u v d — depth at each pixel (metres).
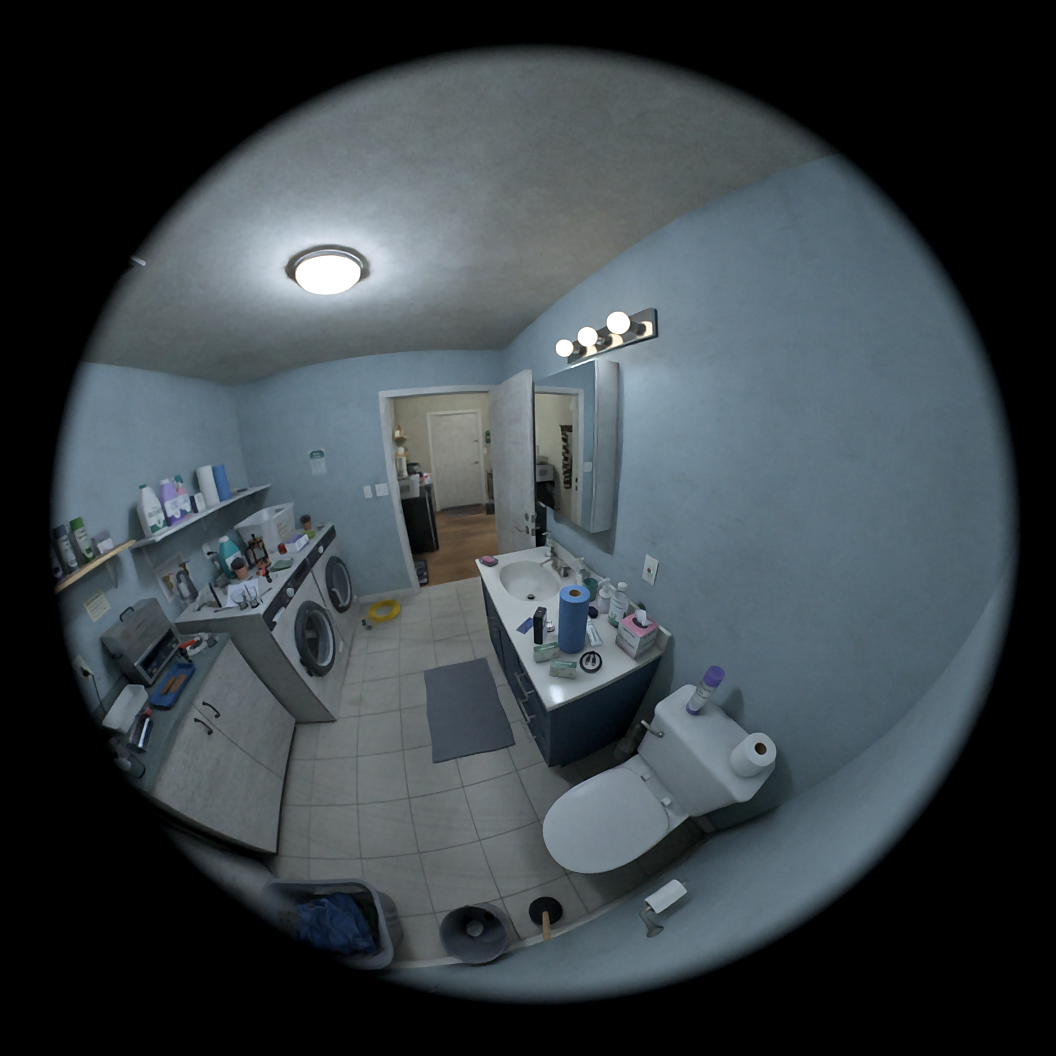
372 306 0.966
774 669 0.498
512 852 0.628
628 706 1.013
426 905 0.326
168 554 0.646
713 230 0.365
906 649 0.178
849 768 0.197
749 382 0.487
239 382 1.226
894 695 0.174
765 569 0.540
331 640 1.454
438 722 1.306
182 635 0.572
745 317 0.426
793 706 0.421
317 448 1.796
